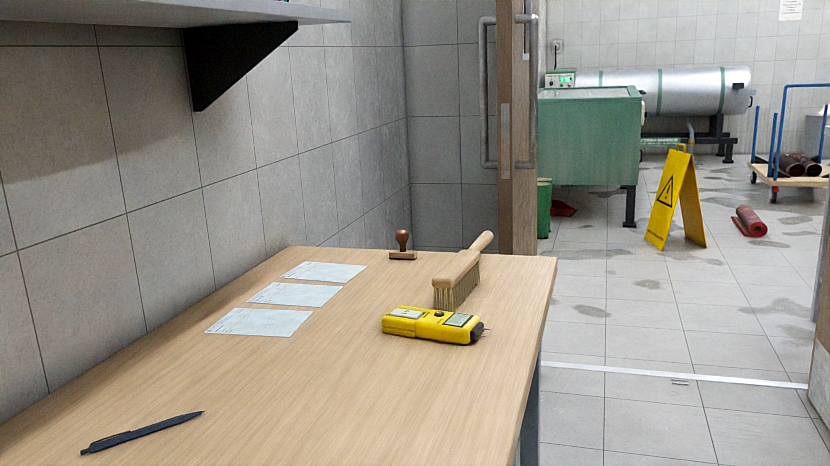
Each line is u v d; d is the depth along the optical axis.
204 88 1.134
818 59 6.706
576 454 2.000
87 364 0.934
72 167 0.895
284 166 1.486
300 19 1.027
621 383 2.409
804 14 6.631
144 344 1.005
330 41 1.706
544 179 4.428
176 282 1.123
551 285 1.198
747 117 7.040
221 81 1.121
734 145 7.153
